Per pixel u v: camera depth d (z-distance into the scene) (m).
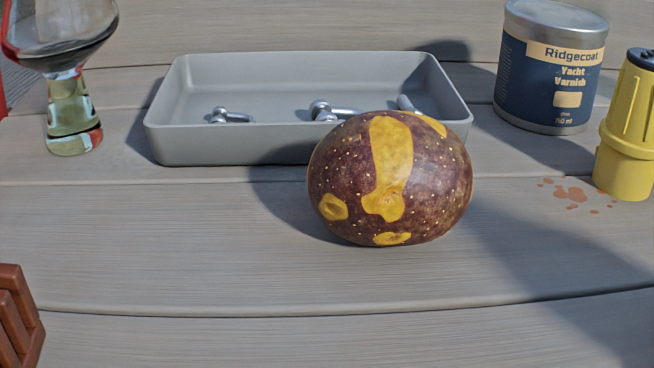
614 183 0.364
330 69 0.493
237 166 0.389
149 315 0.270
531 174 0.394
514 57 0.434
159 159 0.376
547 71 0.418
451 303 0.283
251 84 0.491
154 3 0.516
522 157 0.412
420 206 0.278
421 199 0.277
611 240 0.326
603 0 0.550
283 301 0.279
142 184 0.370
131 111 0.460
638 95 0.333
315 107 0.429
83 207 0.338
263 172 0.383
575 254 0.314
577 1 0.549
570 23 0.413
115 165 0.385
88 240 0.311
